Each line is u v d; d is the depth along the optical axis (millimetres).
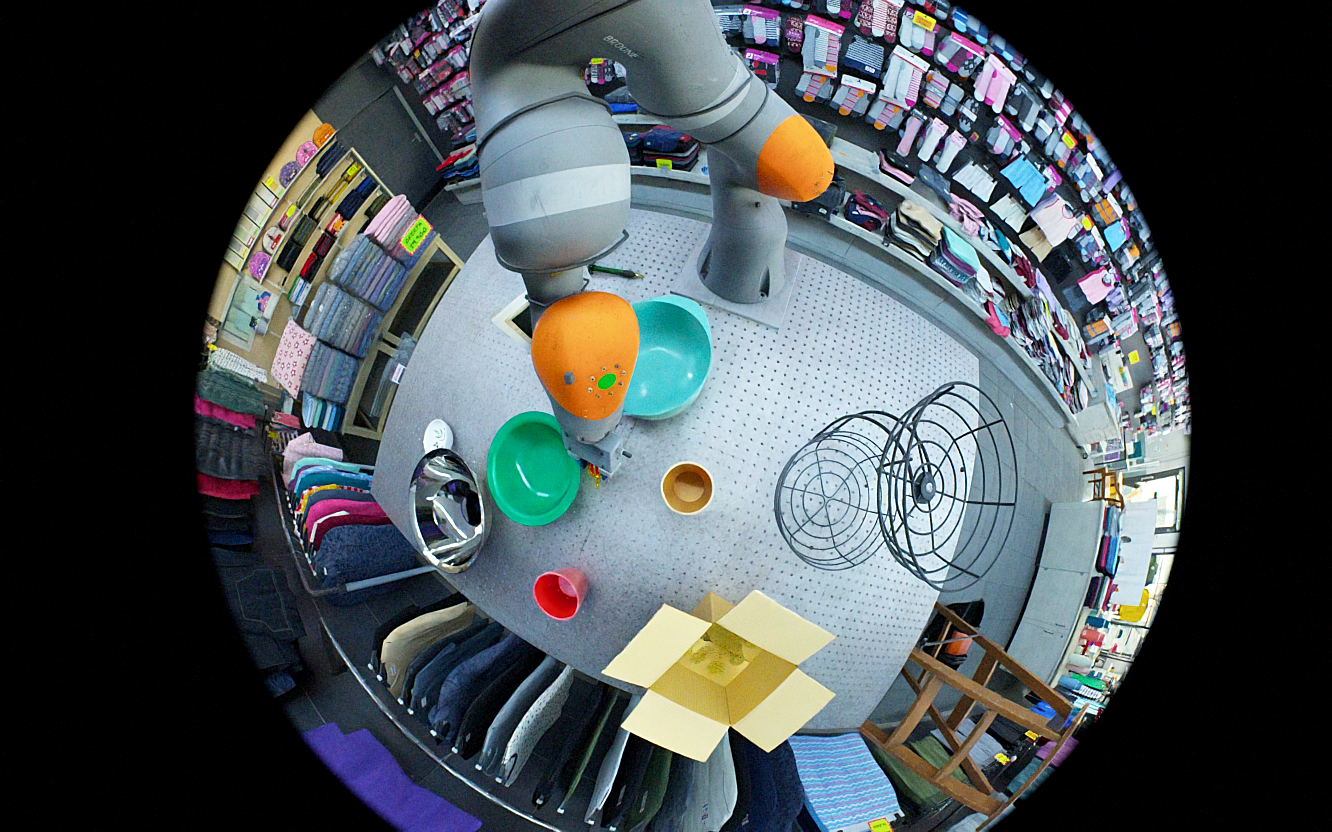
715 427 627
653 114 192
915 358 655
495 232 162
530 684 513
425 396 656
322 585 294
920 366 651
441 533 534
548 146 115
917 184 1023
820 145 252
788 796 294
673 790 333
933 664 502
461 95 704
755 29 404
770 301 670
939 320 1498
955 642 858
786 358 654
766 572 569
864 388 639
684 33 65
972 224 838
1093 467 1198
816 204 1148
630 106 1019
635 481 608
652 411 615
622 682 517
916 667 1075
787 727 327
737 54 121
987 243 881
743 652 527
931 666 496
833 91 752
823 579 561
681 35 67
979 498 1272
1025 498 1242
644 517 594
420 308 1596
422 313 1583
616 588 571
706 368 582
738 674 517
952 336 1479
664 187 1478
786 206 1331
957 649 824
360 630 398
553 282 291
